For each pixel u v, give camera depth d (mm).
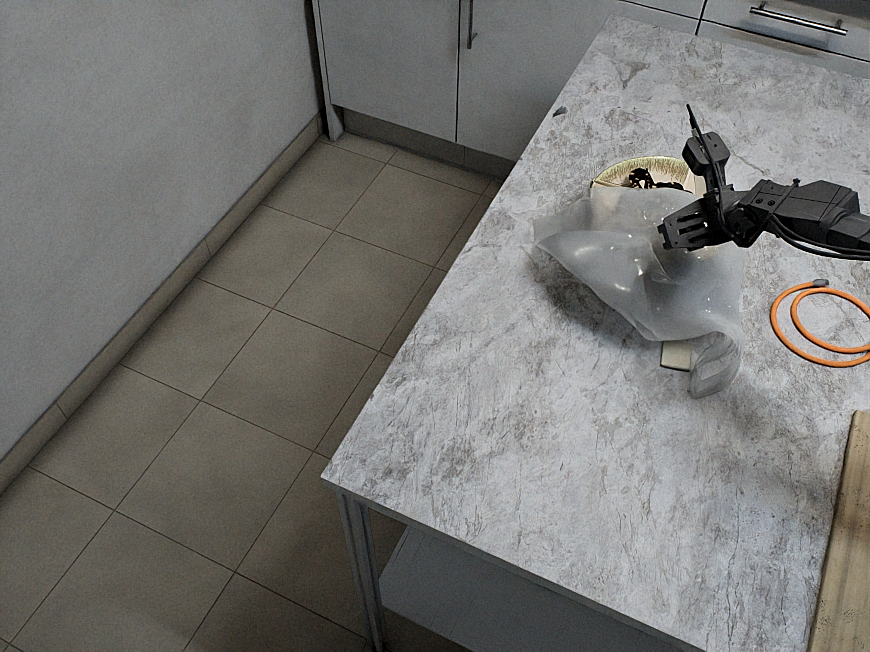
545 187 1399
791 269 1286
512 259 1296
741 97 1553
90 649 1675
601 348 1190
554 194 1388
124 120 1835
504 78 2170
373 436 1099
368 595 1393
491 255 1302
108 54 1722
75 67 1653
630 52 1642
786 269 1286
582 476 1063
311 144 2640
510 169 2486
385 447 1088
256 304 2235
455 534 1014
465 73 2215
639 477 1063
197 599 1739
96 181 1822
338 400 2046
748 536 1014
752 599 966
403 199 2490
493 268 1285
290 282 2284
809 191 933
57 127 1666
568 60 2043
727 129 1495
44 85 1599
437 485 1055
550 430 1105
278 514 1858
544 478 1061
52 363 1901
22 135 1593
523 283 1266
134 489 1895
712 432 1104
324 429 1995
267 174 2457
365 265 2324
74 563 1786
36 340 1827
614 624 1486
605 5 1892
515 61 2115
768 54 1639
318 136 2664
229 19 2049
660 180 1355
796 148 1464
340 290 2267
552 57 2057
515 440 1096
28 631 1696
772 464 1075
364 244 2374
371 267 2320
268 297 2250
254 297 2250
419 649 1677
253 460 1942
